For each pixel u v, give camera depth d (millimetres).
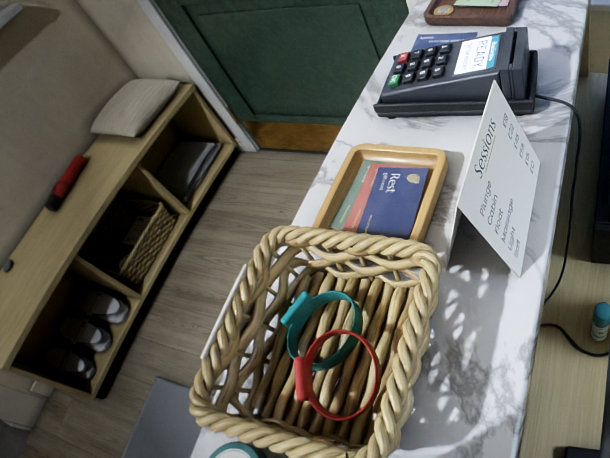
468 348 351
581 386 632
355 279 377
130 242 1598
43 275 1132
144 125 1465
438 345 353
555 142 472
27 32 1171
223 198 1847
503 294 377
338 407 314
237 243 1705
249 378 339
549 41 576
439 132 489
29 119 1228
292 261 371
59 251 1184
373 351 318
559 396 625
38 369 1273
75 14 1338
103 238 1534
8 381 1169
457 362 345
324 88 1618
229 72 1611
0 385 1139
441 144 479
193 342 1459
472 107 484
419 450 307
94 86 1472
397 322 360
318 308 364
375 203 422
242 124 1862
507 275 387
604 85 997
